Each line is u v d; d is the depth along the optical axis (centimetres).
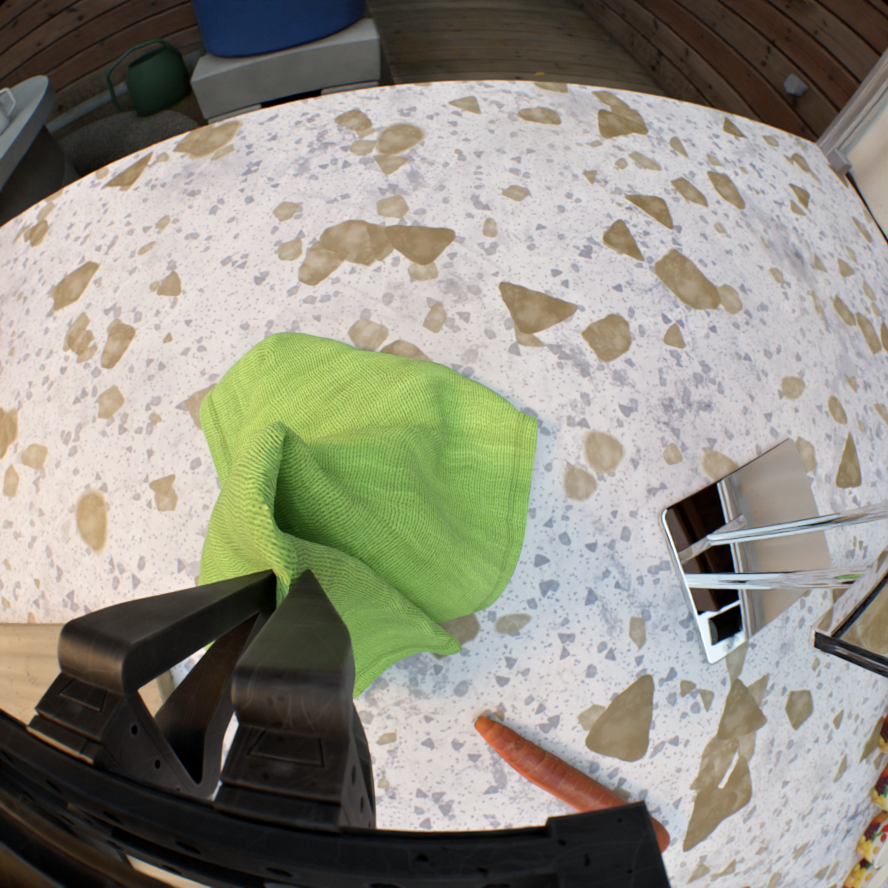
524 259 29.9
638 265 30.6
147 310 27.7
